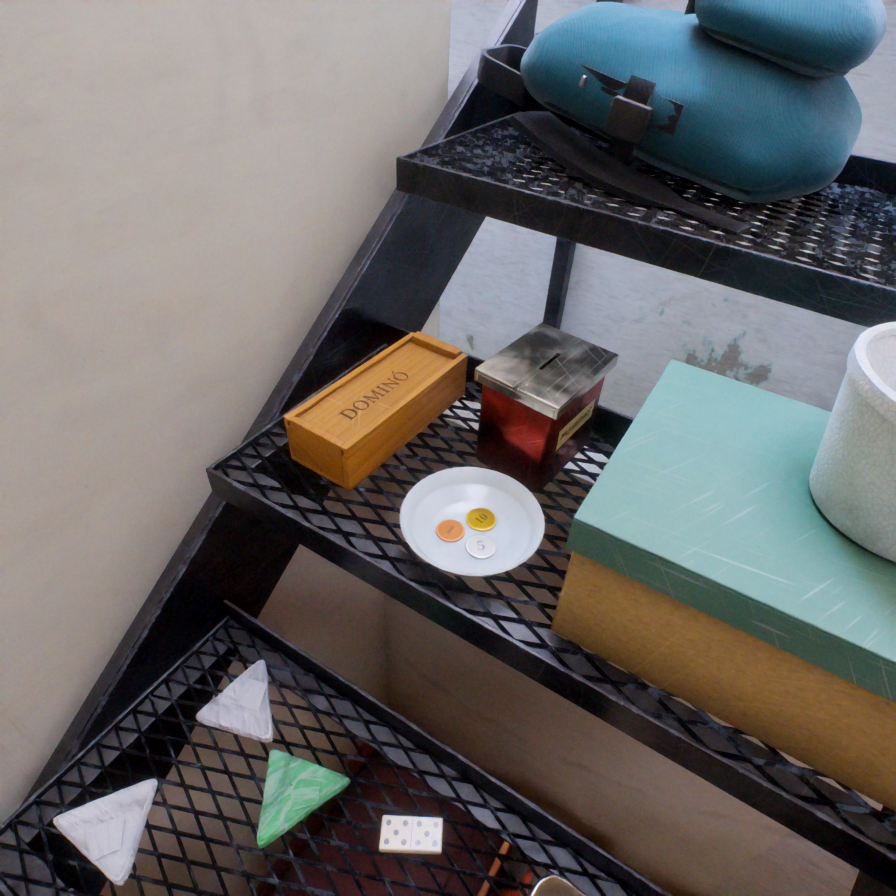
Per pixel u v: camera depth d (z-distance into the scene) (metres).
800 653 0.297
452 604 0.414
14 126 0.335
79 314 0.407
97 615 0.524
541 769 1.131
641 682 0.382
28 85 0.333
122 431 0.472
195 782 0.774
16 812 0.464
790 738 0.341
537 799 1.217
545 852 0.470
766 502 0.343
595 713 0.389
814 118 0.418
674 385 0.426
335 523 0.463
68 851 0.538
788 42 0.395
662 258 0.473
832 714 0.314
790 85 0.415
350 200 0.593
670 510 0.333
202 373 0.518
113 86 0.370
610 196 0.517
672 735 0.358
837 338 1.323
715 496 0.344
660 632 0.347
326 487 0.670
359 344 0.616
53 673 0.508
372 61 0.546
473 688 1.092
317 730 0.528
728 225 0.464
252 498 0.479
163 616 0.524
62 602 0.487
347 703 0.550
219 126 0.441
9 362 0.381
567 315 1.647
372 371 0.541
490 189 0.517
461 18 1.365
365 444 0.476
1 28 0.313
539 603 0.421
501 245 1.634
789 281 0.434
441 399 0.556
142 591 0.559
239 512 0.557
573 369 0.467
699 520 0.329
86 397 0.435
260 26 0.438
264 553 0.617
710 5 0.409
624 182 0.496
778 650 0.308
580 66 0.462
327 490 0.674
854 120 0.456
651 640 0.355
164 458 0.519
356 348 0.614
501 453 0.497
